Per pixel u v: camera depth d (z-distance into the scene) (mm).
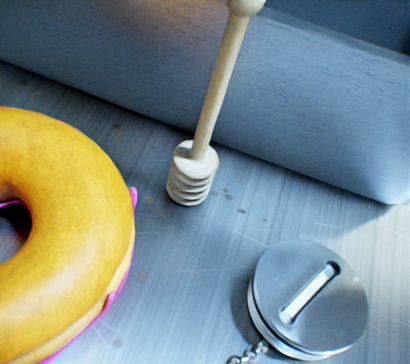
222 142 243
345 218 238
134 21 199
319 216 235
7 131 180
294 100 206
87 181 175
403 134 203
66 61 231
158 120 247
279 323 180
